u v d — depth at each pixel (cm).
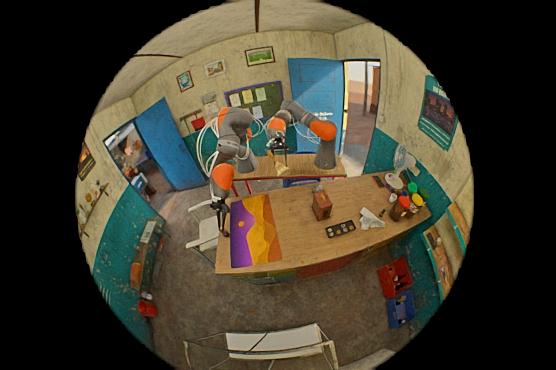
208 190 267.3
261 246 80.6
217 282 143.7
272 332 95.5
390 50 40.7
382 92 89.6
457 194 34.3
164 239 196.2
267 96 182.1
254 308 119.4
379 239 68.5
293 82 153.2
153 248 174.4
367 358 41.4
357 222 80.2
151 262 158.2
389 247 125.3
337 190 101.3
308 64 131.6
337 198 96.2
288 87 173.7
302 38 107.0
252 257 76.4
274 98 185.6
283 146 82.3
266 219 93.5
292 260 72.2
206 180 293.1
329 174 118.2
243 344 85.6
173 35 35.3
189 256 171.4
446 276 28.5
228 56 122.8
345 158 273.7
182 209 242.0
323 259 69.4
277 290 132.1
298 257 72.9
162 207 257.9
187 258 169.2
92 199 62.0
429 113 44.5
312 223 86.3
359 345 63.4
